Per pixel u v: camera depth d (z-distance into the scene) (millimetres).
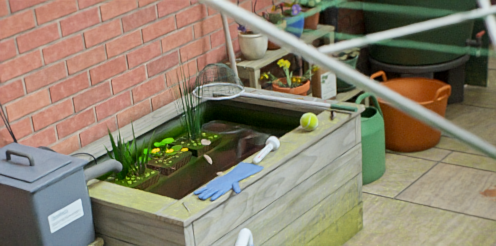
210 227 3151
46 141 3552
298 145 3456
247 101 3980
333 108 3714
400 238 3891
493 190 4177
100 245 3303
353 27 5076
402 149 4644
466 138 1736
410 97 4840
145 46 3853
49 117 3535
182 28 4009
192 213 3055
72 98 3609
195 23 4067
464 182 4285
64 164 3136
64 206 3137
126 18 3733
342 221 3843
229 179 3227
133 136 3588
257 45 4146
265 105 3927
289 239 3558
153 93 3955
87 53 3612
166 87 4015
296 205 3541
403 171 4463
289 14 4408
